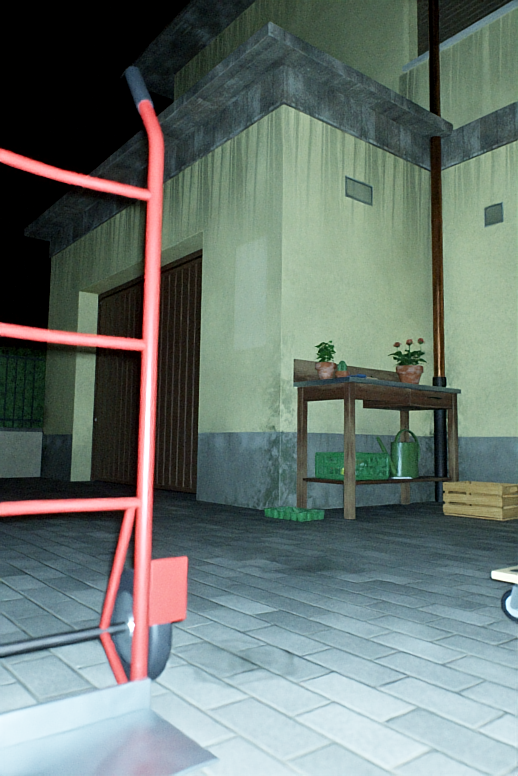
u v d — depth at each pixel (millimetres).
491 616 1574
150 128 1103
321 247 4358
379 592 1815
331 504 4232
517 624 1505
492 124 4835
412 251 5008
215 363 4661
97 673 1146
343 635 1398
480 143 4908
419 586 1901
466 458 4818
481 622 1518
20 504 925
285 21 7122
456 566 2230
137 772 794
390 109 4770
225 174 4752
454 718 978
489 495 4011
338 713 990
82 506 978
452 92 5190
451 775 807
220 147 4839
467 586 1911
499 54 4861
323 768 820
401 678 1143
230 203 4665
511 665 1220
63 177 1007
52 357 7523
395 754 861
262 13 7504
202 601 1682
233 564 2208
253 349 4295
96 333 7074
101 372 6921
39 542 2629
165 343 5800
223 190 4757
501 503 3644
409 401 4068
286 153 4213
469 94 5055
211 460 4601
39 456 7554
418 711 1002
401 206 4962
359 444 4450
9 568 2082
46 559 2251
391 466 4207
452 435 4341
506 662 1237
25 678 1117
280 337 4070
